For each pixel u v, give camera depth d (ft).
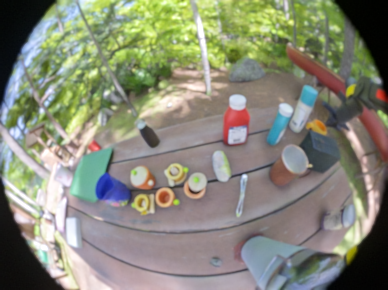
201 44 4.261
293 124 1.145
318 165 0.687
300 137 1.095
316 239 0.316
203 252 0.648
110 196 0.794
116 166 1.472
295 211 0.634
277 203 0.759
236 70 6.985
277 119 0.921
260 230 0.659
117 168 1.442
